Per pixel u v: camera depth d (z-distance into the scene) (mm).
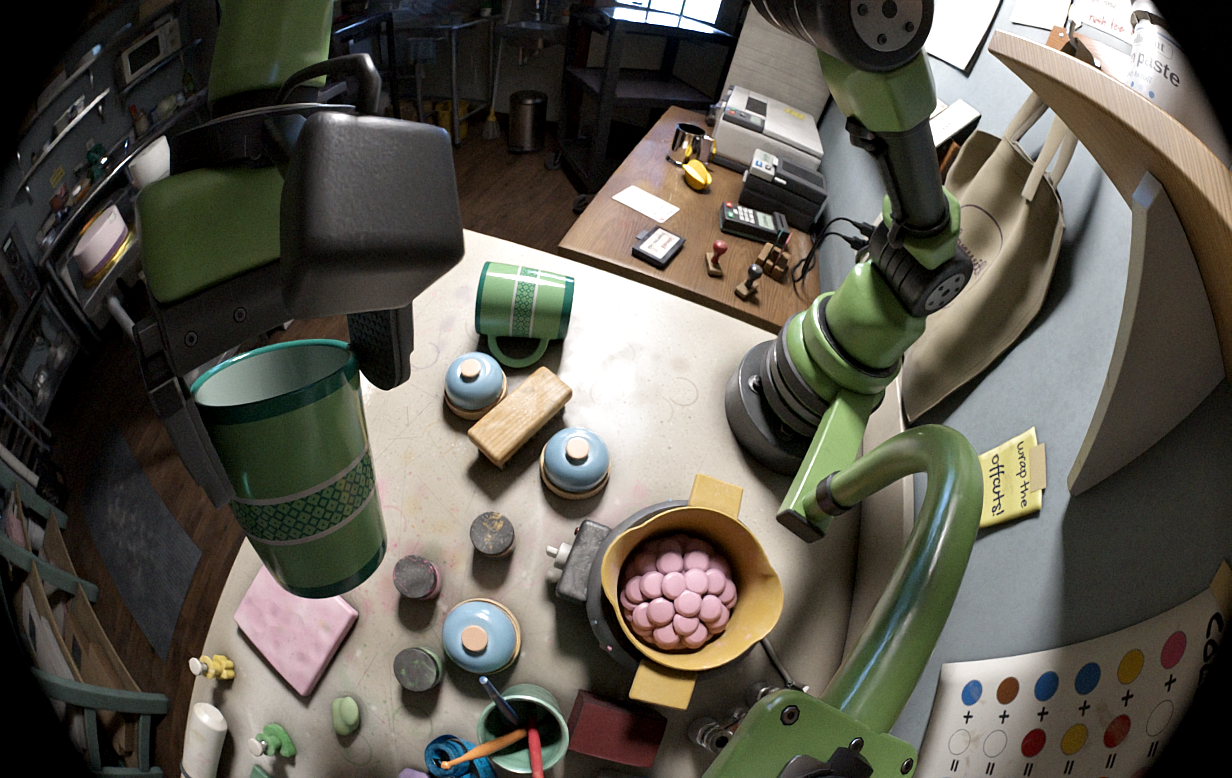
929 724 194
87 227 402
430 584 312
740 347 563
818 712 68
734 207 919
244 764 157
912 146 156
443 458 412
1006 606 192
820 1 85
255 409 108
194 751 108
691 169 988
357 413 158
